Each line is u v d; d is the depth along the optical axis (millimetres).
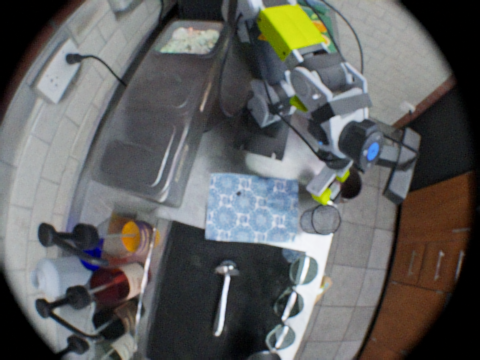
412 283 930
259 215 513
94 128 501
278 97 395
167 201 405
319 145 332
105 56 450
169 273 480
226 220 508
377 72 1086
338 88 257
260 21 253
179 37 498
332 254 1347
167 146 399
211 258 482
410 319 792
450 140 845
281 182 529
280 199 521
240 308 462
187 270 482
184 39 502
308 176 534
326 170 367
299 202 520
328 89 249
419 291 833
